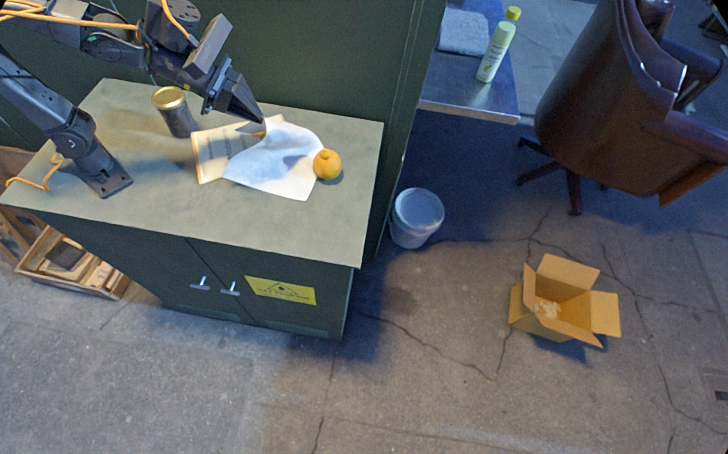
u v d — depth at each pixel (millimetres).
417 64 722
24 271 1378
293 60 770
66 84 949
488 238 1822
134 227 674
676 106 1651
